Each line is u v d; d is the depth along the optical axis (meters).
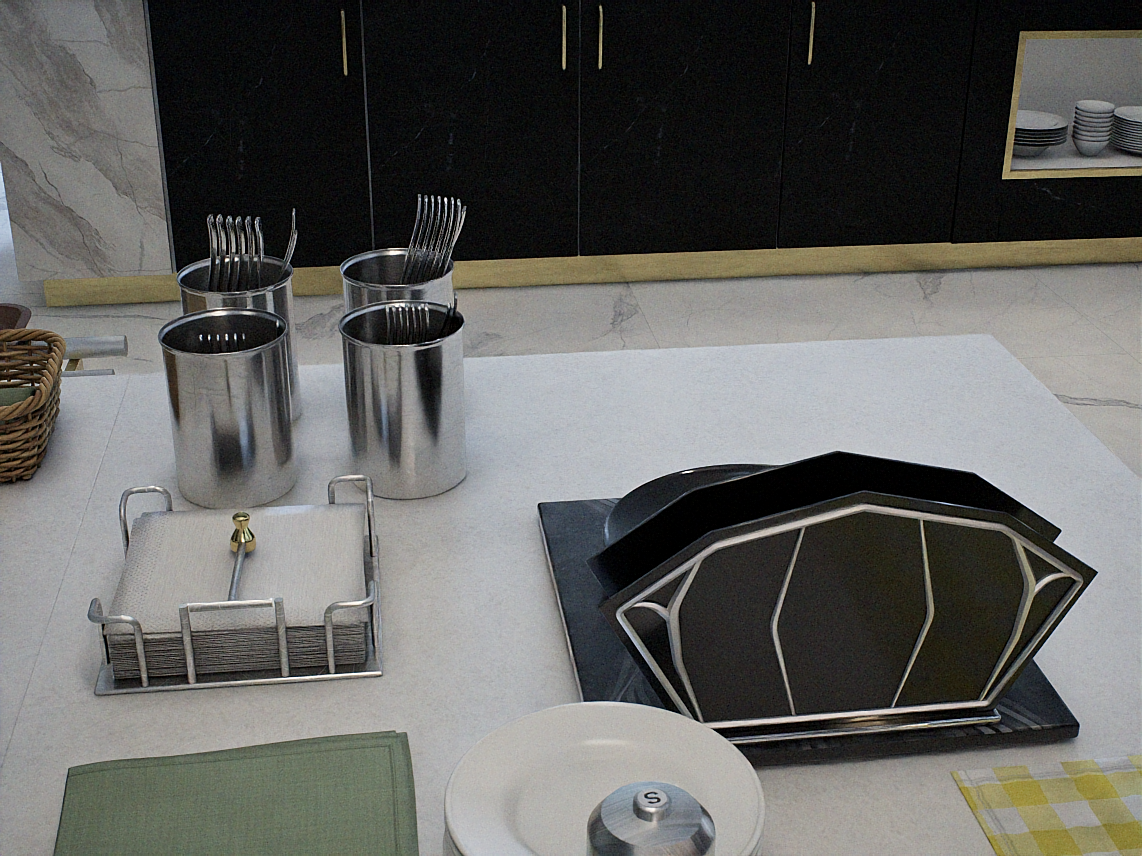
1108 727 0.934
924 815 0.858
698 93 4.049
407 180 4.046
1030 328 4.006
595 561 0.892
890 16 4.026
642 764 0.809
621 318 4.058
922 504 0.844
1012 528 0.860
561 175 4.096
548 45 3.941
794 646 0.875
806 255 4.356
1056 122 4.409
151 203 3.980
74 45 3.782
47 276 4.027
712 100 4.062
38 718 0.938
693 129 4.090
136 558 1.044
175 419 1.173
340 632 0.977
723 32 3.987
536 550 1.133
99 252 4.018
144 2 3.779
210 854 0.820
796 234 4.260
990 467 1.261
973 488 0.905
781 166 4.186
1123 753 0.910
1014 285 4.312
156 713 0.944
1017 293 4.252
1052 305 4.166
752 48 4.015
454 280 4.248
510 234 4.149
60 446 1.291
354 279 1.340
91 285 4.115
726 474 1.163
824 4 3.990
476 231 4.133
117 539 1.145
